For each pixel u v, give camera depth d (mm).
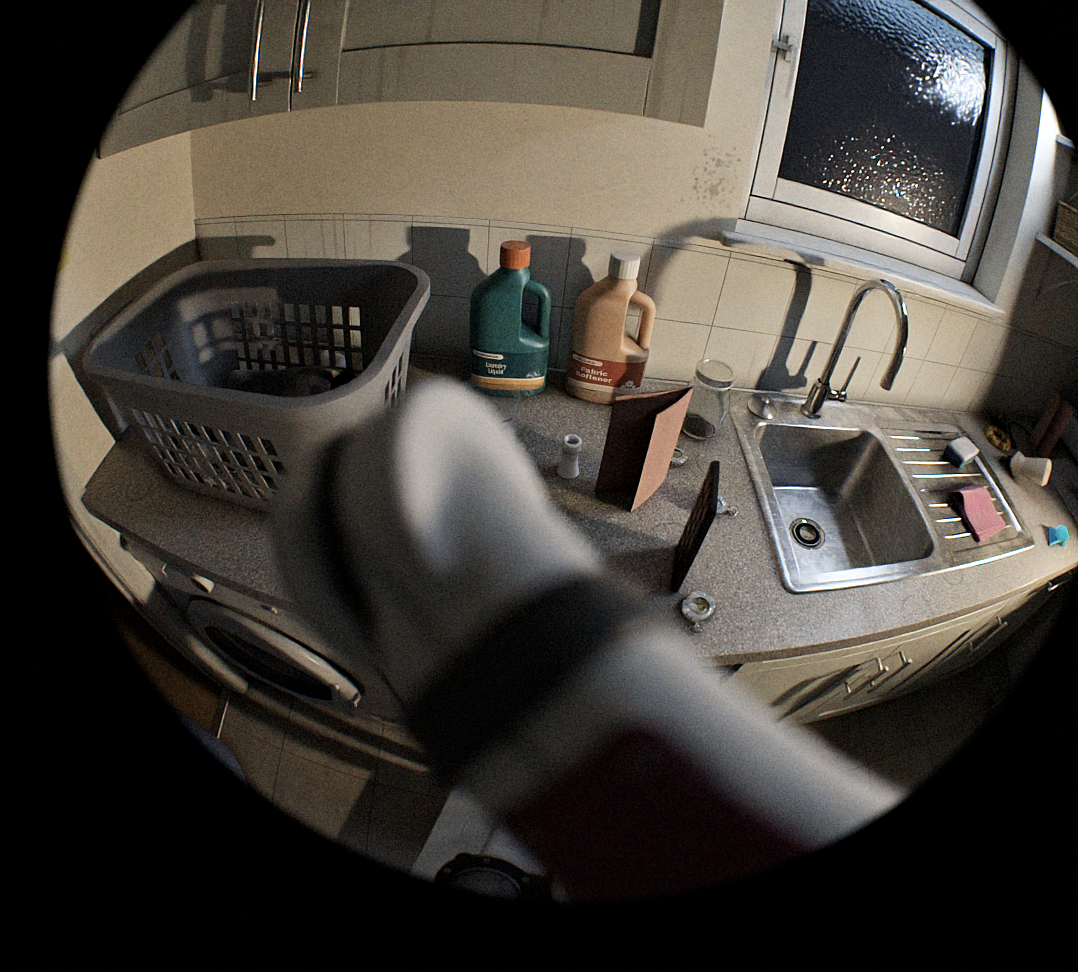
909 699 1135
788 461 1013
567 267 912
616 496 756
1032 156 693
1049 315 924
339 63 429
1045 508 763
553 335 993
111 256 550
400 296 743
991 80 696
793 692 806
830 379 1047
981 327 954
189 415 459
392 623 70
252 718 877
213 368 767
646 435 714
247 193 804
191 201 787
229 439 618
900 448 936
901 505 826
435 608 69
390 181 818
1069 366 1014
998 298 912
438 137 777
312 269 724
